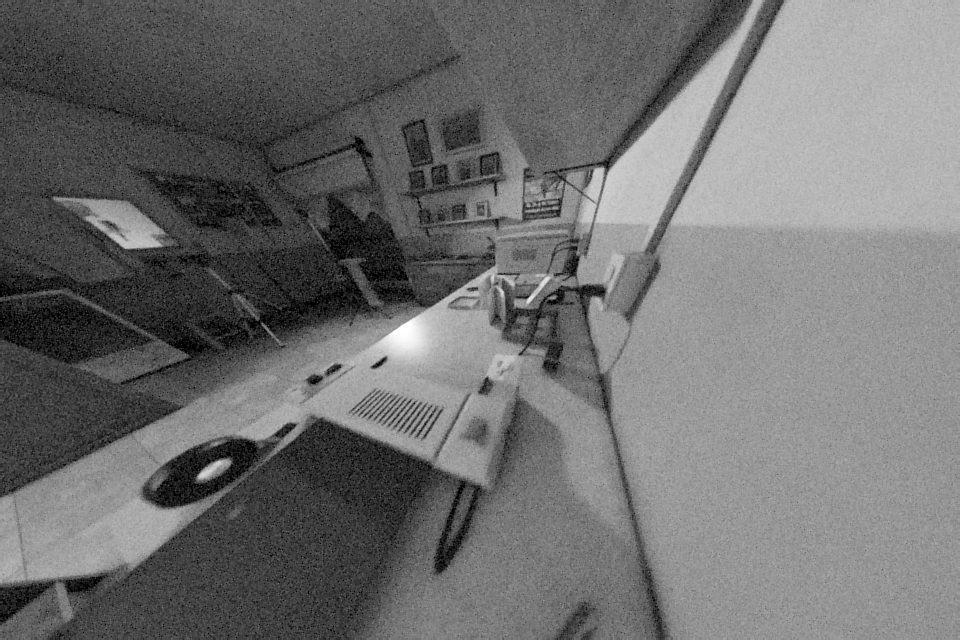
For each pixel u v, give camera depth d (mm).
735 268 132
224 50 1140
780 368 99
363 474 224
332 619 140
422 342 550
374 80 1453
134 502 245
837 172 89
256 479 230
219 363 1682
